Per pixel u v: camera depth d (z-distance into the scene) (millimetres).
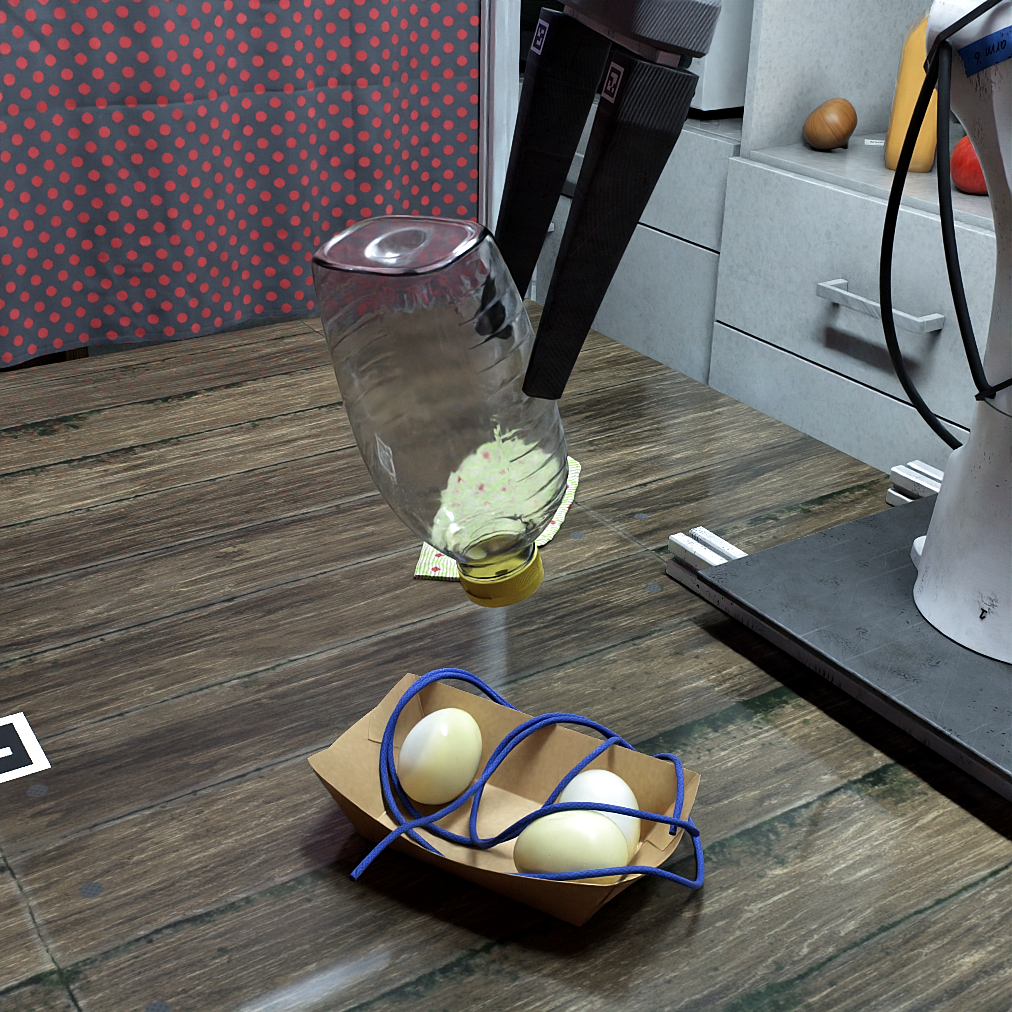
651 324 2051
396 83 1402
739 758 782
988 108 741
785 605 863
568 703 827
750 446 1169
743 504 1070
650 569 976
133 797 741
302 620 905
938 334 1565
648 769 715
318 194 1413
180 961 637
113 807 733
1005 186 743
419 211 1485
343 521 1032
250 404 1229
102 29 1235
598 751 713
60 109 1251
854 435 1712
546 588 949
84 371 1292
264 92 1341
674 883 690
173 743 784
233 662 859
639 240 2029
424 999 619
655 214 1984
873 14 1807
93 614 907
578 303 566
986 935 662
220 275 1378
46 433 1164
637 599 938
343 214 1437
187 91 1285
